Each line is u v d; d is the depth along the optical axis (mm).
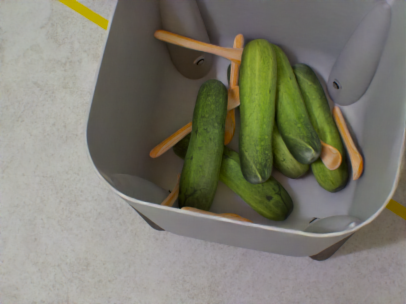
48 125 1077
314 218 947
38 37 1113
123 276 1018
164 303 1006
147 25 901
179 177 985
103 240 1032
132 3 831
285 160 974
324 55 1015
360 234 1016
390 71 863
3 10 1128
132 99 895
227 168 976
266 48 941
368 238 1015
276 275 1008
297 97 966
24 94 1091
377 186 809
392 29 850
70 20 1117
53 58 1103
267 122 945
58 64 1100
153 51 947
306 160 934
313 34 973
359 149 981
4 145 1073
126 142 897
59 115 1080
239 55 970
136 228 1034
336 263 1008
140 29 878
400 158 726
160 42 965
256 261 1014
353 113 1014
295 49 1018
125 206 1042
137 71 896
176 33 946
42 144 1070
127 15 822
